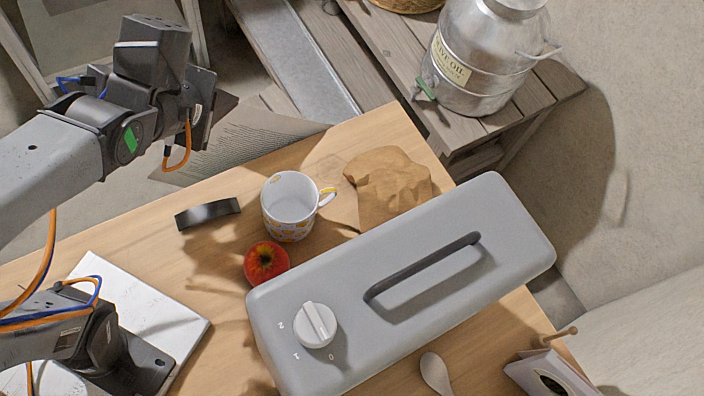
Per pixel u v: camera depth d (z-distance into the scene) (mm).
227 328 698
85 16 1695
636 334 930
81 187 419
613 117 1291
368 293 442
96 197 1674
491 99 1164
